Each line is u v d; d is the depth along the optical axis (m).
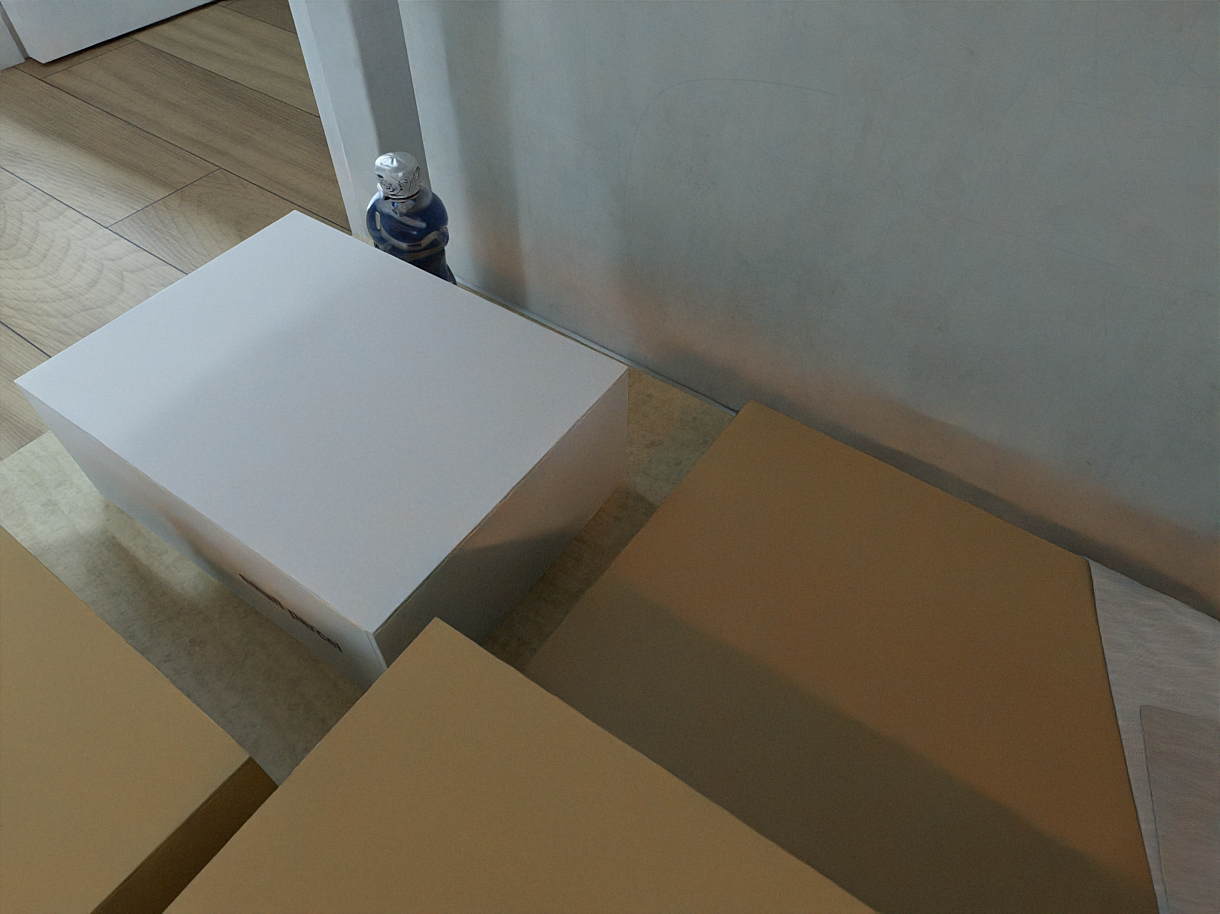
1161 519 0.469
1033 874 0.293
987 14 0.360
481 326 0.403
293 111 1.120
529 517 0.366
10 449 0.724
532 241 0.639
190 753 0.267
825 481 0.409
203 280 0.425
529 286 0.677
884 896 0.288
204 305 0.412
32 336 0.821
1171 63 0.333
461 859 0.214
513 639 0.388
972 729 0.327
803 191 0.470
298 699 0.368
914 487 0.407
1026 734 0.326
